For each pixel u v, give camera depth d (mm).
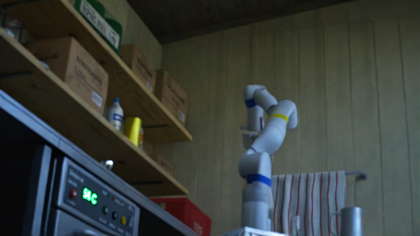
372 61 3579
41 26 2588
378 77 3529
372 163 3346
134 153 2975
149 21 3971
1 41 2067
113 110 3041
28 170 1772
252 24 3930
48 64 2459
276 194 3352
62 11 2478
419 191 3207
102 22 2814
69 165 1764
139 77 3095
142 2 3788
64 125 2707
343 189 3249
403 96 3438
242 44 3895
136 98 3183
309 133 3527
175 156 3732
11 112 1519
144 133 3601
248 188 2208
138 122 3057
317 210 3247
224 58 3895
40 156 1673
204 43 3985
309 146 3497
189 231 2595
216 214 3509
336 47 3686
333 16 3775
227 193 3538
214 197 3553
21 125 1652
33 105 2531
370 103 3483
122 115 3072
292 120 2600
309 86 3641
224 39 3950
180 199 2992
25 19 2542
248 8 3915
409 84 3454
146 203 2223
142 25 3807
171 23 4007
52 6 2447
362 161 3368
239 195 3511
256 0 3845
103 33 2815
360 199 3290
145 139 3684
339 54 3662
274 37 3844
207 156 3667
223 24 4016
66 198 1733
